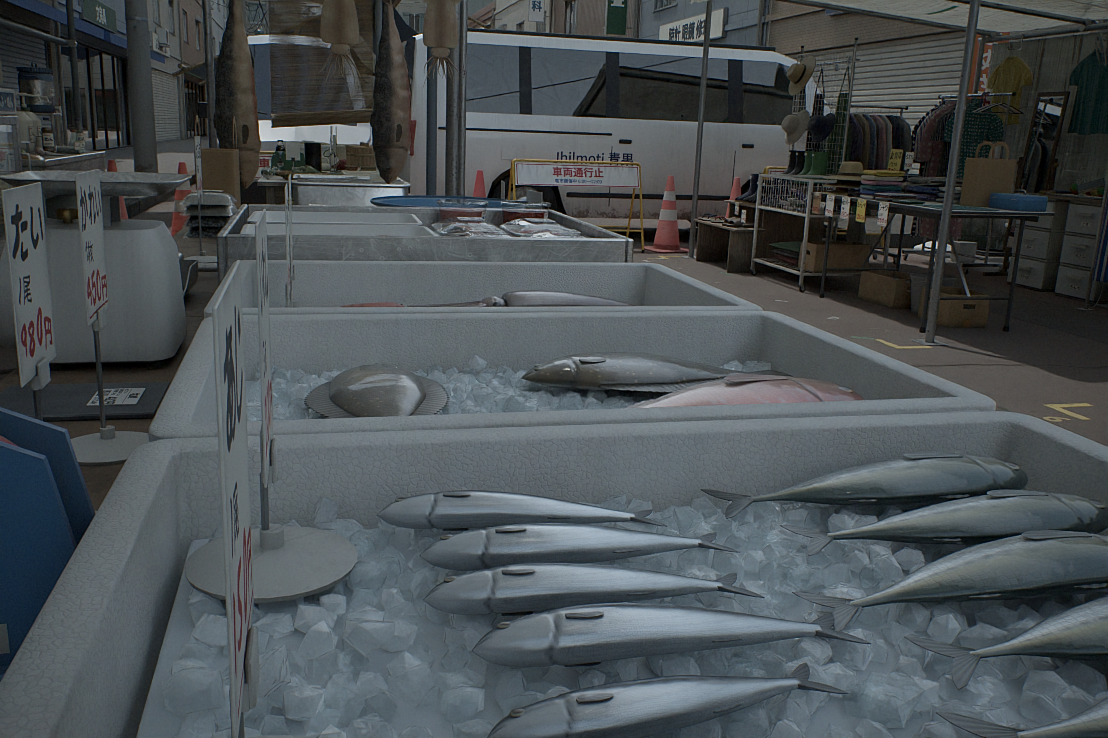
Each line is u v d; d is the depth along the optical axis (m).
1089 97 7.581
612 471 0.615
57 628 0.355
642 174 9.582
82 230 0.762
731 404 0.754
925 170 8.815
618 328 1.010
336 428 0.601
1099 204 6.874
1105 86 7.435
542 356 0.996
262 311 0.439
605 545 0.504
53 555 0.467
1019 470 0.629
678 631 0.416
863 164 8.411
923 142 8.661
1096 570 0.484
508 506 0.546
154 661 0.465
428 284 1.344
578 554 0.499
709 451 0.627
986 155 8.506
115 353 1.094
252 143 2.826
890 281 6.442
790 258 7.426
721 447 0.628
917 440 0.661
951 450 0.669
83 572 0.399
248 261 1.290
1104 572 0.484
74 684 0.325
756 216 7.618
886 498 0.596
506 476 0.599
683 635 0.416
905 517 0.559
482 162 9.185
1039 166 7.859
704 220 8.316
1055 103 7.734
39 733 0.295
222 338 0.244
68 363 1.092
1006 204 5.569
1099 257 6.521
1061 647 0.429
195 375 0.710
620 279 1.405
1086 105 7.613
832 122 7.749
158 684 0.409
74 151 5.884
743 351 1.051
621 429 0.620
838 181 6.550
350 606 0.482
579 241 1.487
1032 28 8.321
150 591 0.464
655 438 0.616
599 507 0.566
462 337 0.971
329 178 4.761
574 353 1.004
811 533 0.558
